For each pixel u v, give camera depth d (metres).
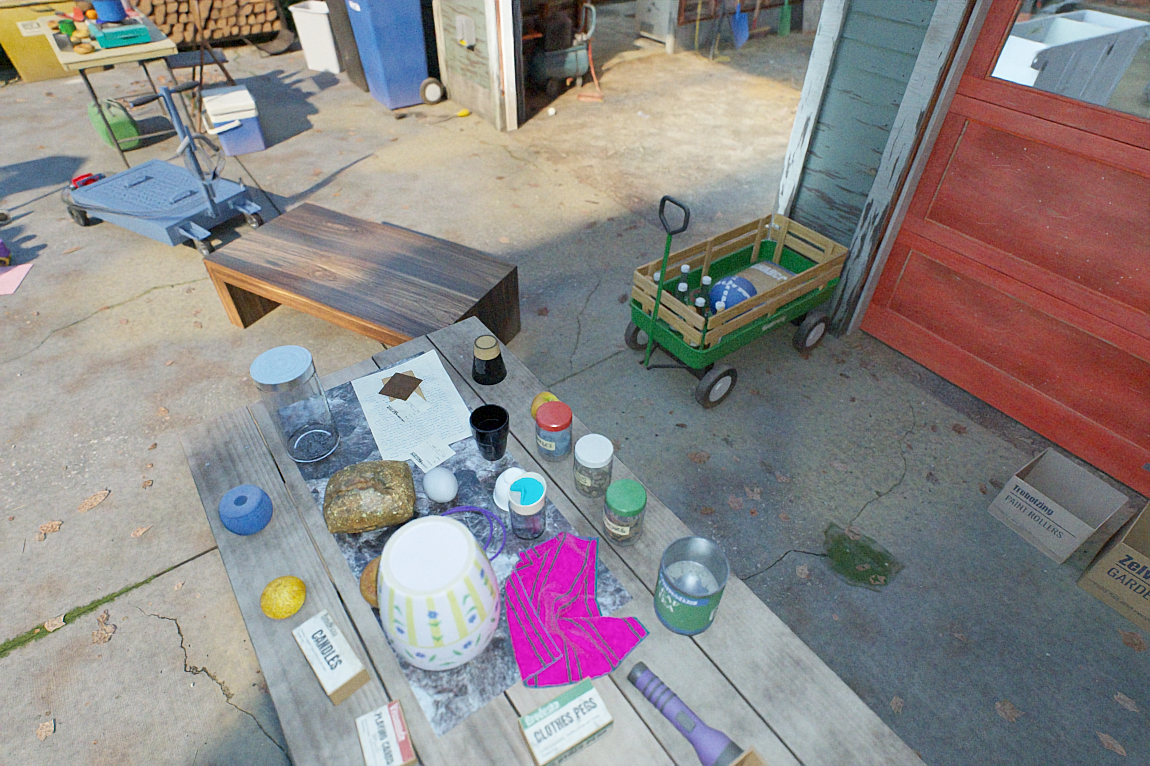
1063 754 1.631
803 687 0.975
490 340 1.441
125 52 3.637
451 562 0.858
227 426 1.364
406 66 4.813
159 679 1.738
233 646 1.809
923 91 2.178
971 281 2.449
